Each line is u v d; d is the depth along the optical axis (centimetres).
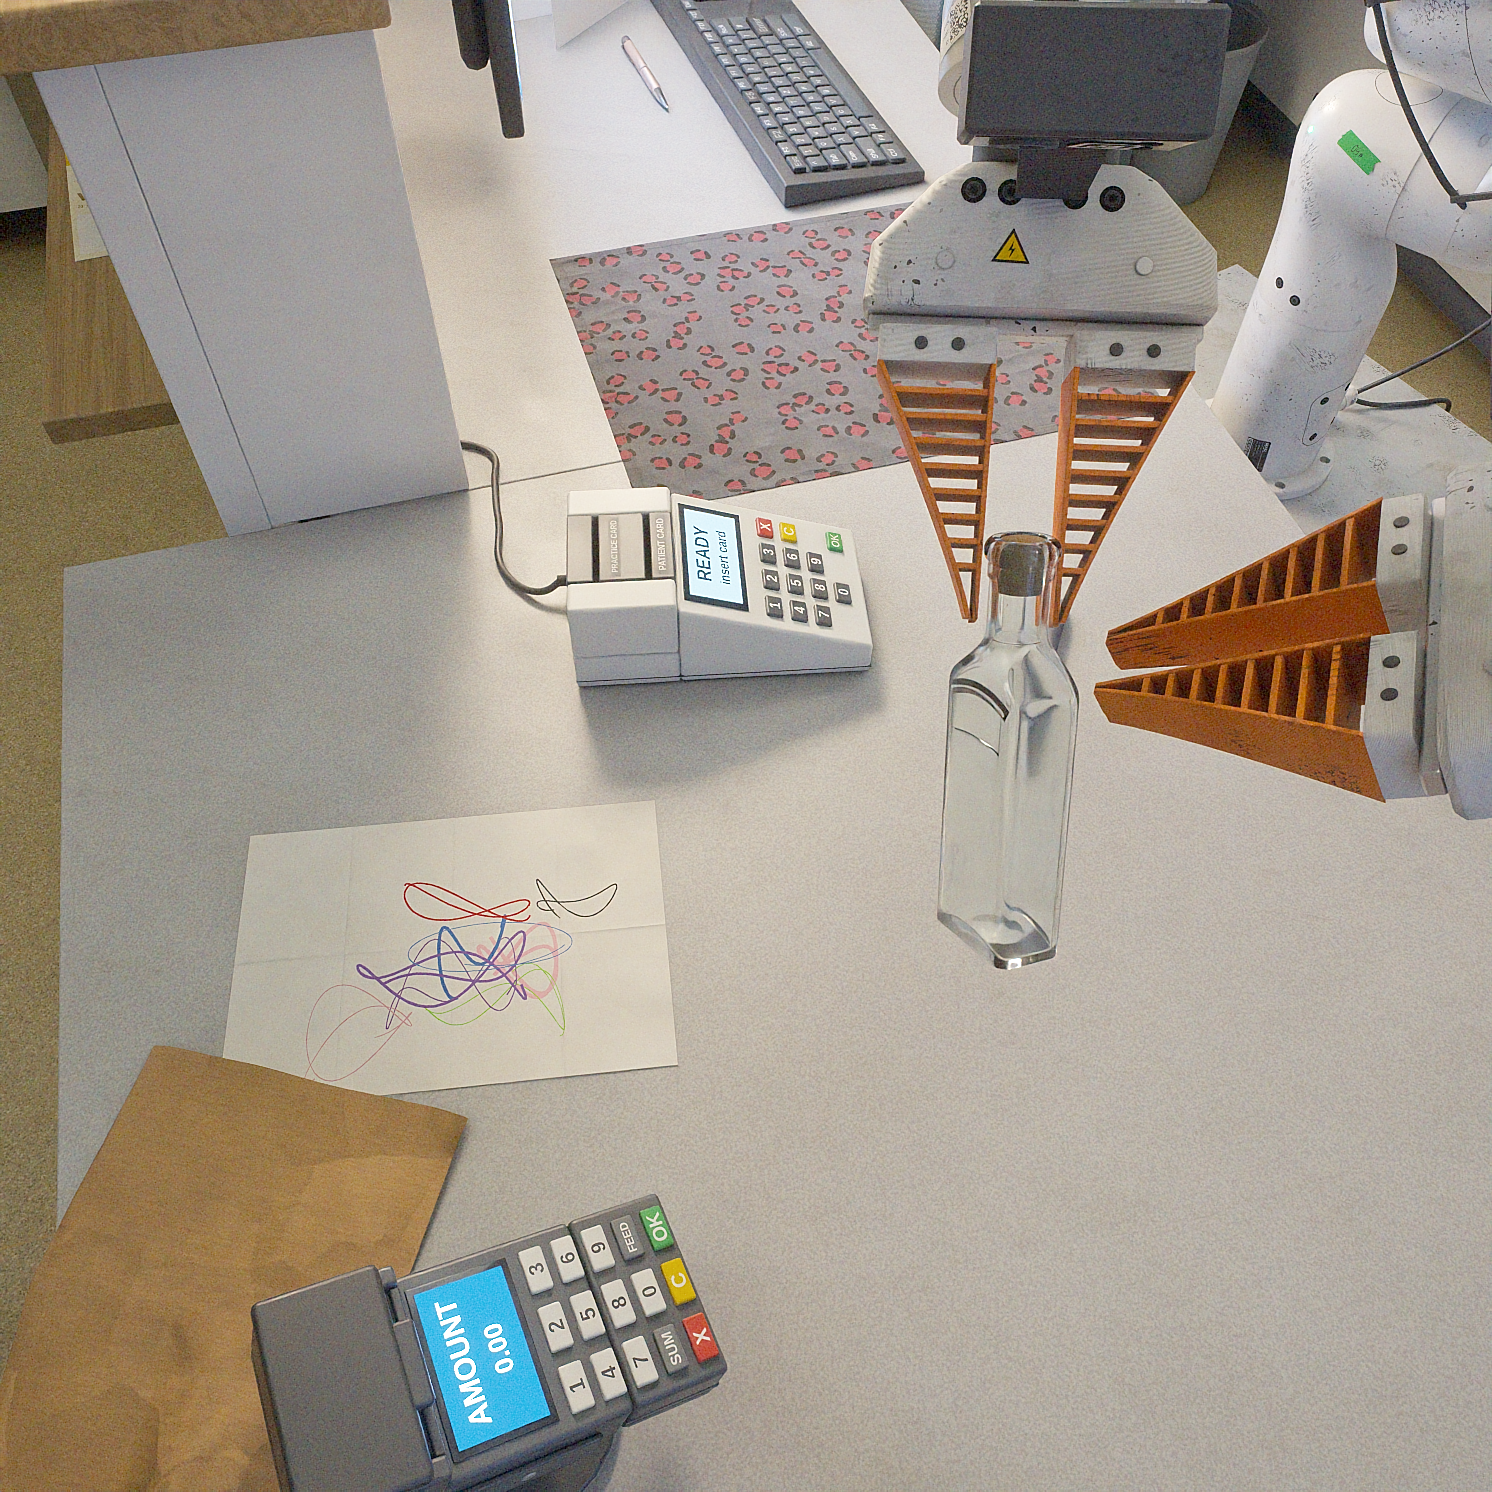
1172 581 90.3
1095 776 80.7
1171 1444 59.2
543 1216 64.8
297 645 86.1
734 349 104.5
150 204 72.6
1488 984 72.7
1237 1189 65.9
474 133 123.0
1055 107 35.1
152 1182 65.1
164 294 76.9
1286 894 75.9
